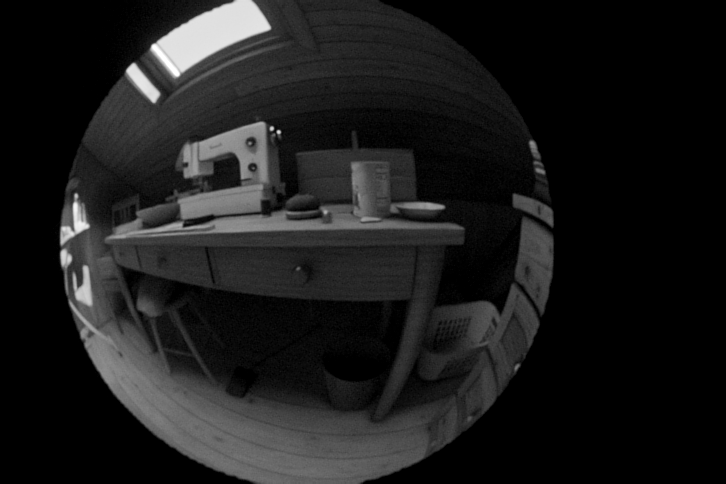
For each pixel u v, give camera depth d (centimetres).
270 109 80.7
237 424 50.1
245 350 102.4
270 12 29.6
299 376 83.4
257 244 35.8
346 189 64.5
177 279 50.4
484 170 88.7
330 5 20.9
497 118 42.6
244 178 59.9
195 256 45.0
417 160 103.6
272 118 86.6
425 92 56.1
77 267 57.9
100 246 97.6
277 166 63.8
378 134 90.8
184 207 63.6
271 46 49.1
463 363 53.6
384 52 42.6
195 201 61.6
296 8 23.5
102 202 97.4
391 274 34.7
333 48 45.9
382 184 35.8
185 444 22.7
